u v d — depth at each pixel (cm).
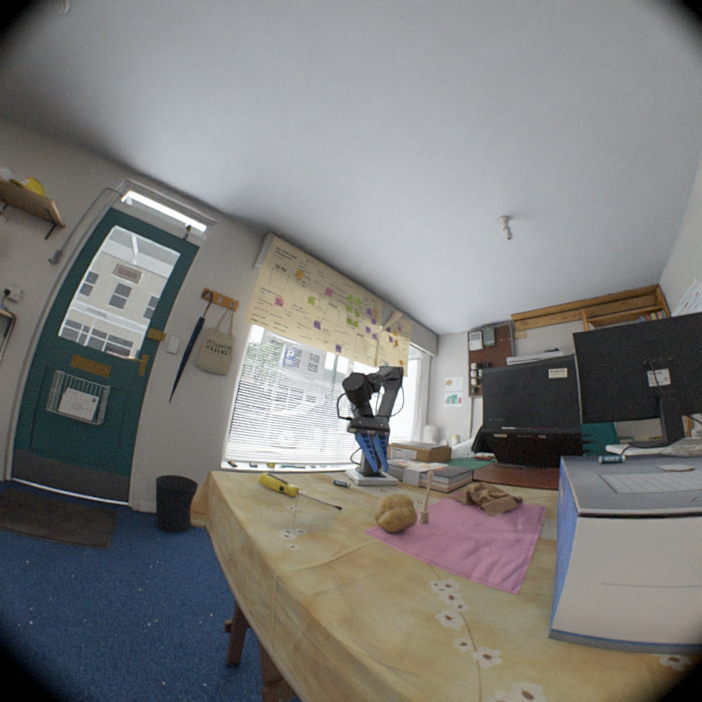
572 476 22.5
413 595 17.3
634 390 52.4
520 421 79.1
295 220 177.2
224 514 34.1
